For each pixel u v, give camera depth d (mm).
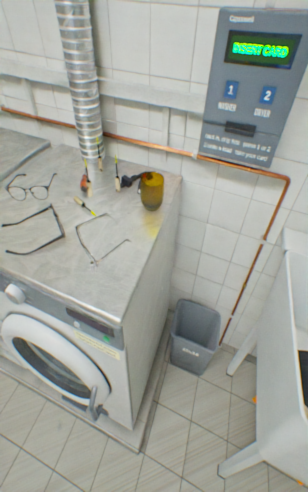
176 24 681
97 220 696
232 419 1233
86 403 879
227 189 903
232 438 1182
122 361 620
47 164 897
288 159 764
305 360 866
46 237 644
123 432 1082
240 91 621
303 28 517
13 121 1135
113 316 499
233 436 1187
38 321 735
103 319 521
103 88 833
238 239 1012
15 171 898
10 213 704
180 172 943
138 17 708
